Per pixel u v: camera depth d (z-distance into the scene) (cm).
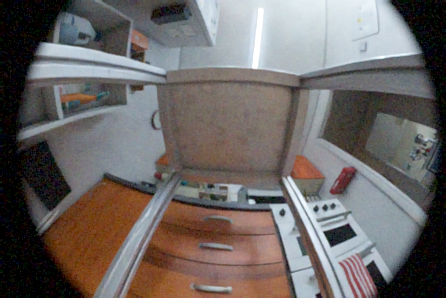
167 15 39.8
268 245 37.6
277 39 125.6
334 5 68.2
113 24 27.5
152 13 37.9
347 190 88.4
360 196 69.6
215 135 36.5
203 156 39.8
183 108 33.3
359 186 74.0
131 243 14.2
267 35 124.4
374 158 130.1
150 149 115.8
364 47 55.1
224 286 22.0
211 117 34.3
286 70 144.4
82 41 17.6
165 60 110.3
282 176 37.8
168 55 112.7
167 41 84.3
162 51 98.8
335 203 54.7
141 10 34.1
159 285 17.9
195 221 46.6
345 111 159.7
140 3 28.3
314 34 113.2
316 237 16.8
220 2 103.1
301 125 30.3
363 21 41.9
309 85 21.8
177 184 36.5
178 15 41.4
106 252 19.6
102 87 45.5
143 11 35.6
